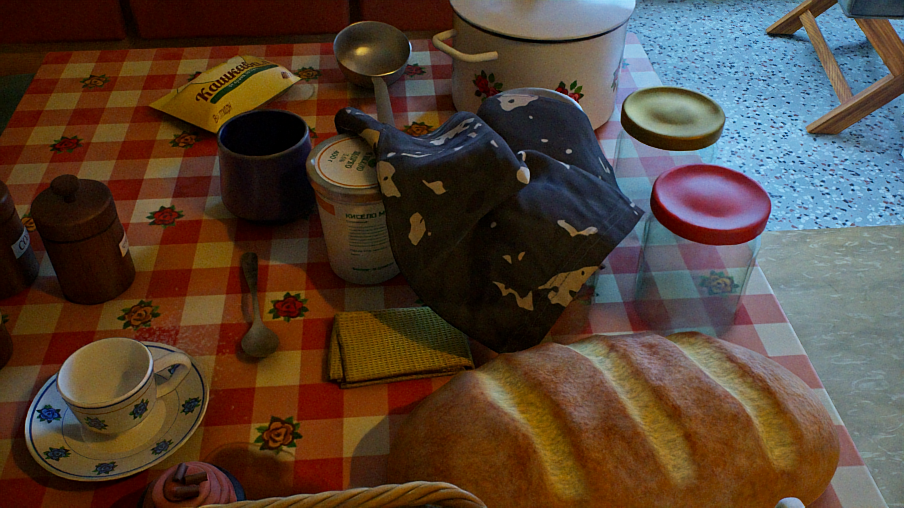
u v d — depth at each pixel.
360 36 0.952
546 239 0.576
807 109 2.321
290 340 0.654
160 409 0.597
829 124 2.203
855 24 2.707
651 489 0.479
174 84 0.943
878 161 2.137
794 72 2.474
